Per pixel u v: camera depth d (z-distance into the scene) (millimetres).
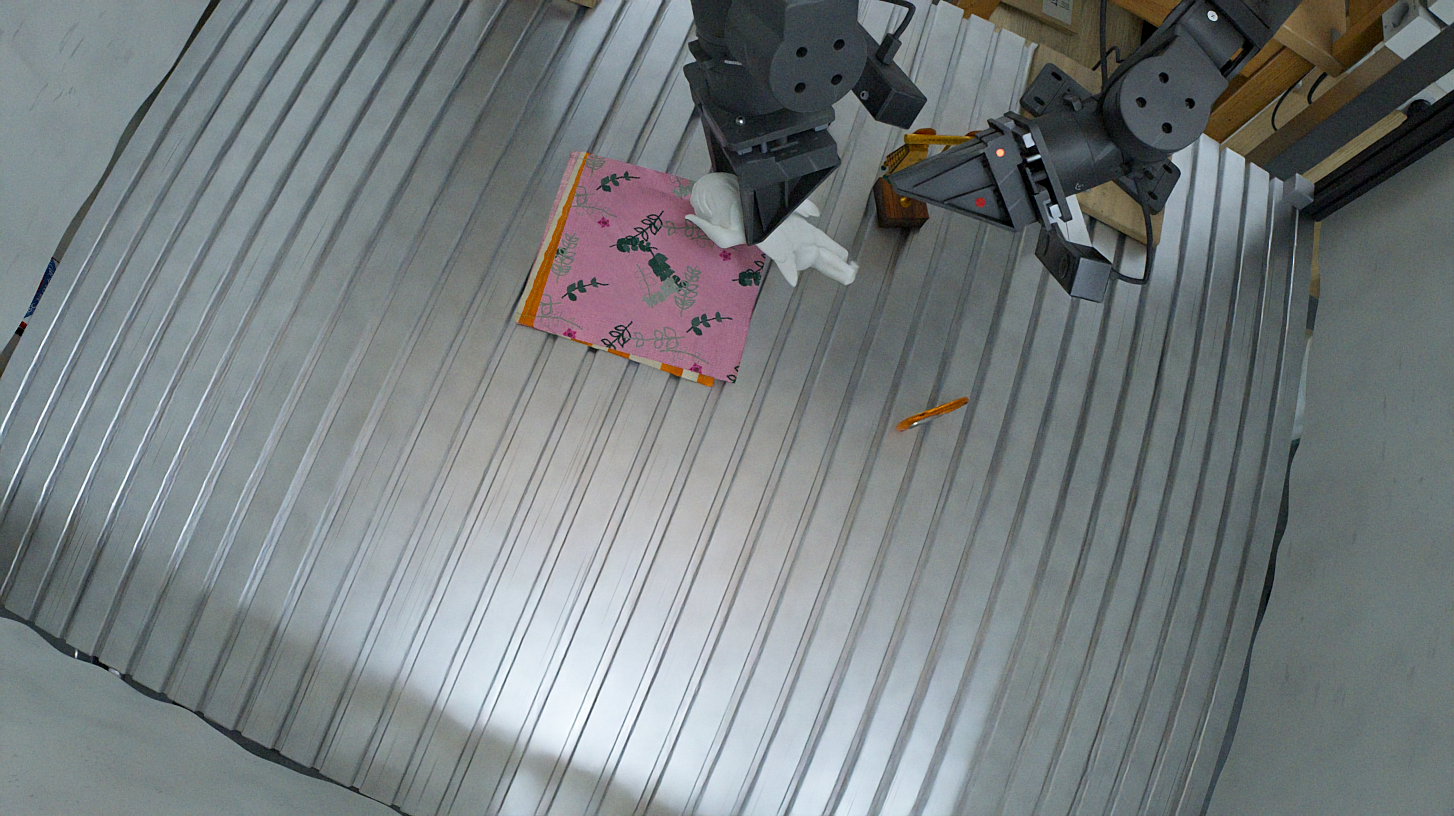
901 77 531
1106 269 549
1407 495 612
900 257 822
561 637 760
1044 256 636
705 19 502
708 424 792
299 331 803
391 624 759
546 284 809
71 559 766
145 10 770
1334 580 678
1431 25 755
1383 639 583
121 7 736
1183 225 848
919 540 775
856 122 859
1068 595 779
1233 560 773
